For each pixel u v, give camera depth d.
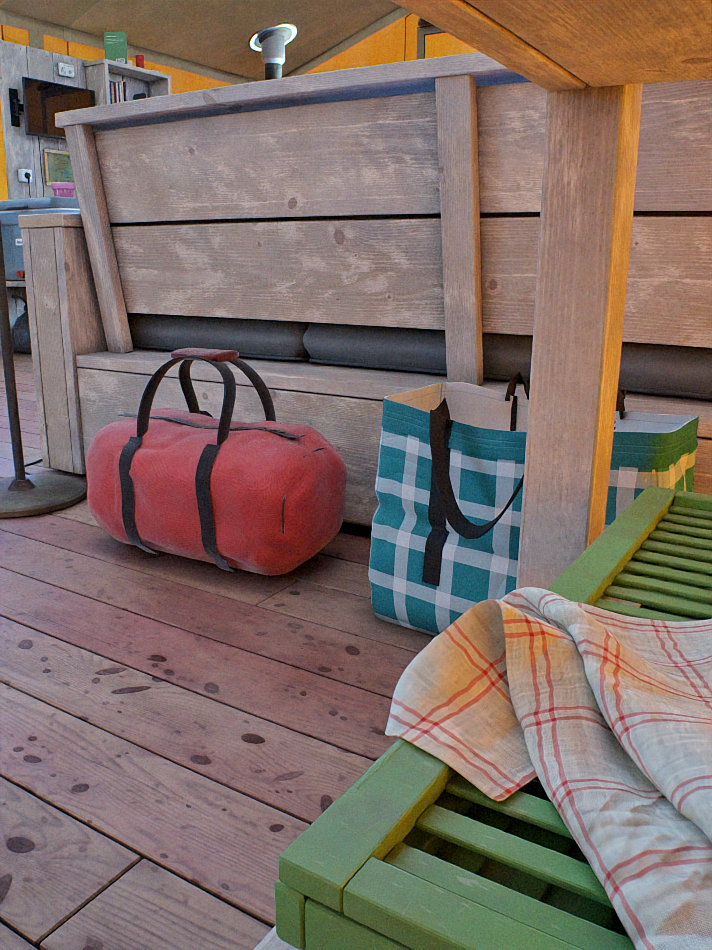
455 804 0.309
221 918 0.627
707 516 0.630
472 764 0.307
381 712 0.926
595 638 0.353
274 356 1.686
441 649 0.357
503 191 1.256
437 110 1.227
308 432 1.319
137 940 0.603
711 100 1.053
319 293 1.518
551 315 0.725
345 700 0.951
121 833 0.721
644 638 0.421
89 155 1.654
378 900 0.239
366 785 0.293
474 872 0.283
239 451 1.238
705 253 1.135
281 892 0.260
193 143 1.533
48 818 0.738
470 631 0.367
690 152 1.093
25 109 4.603
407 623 1.123
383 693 0.967
